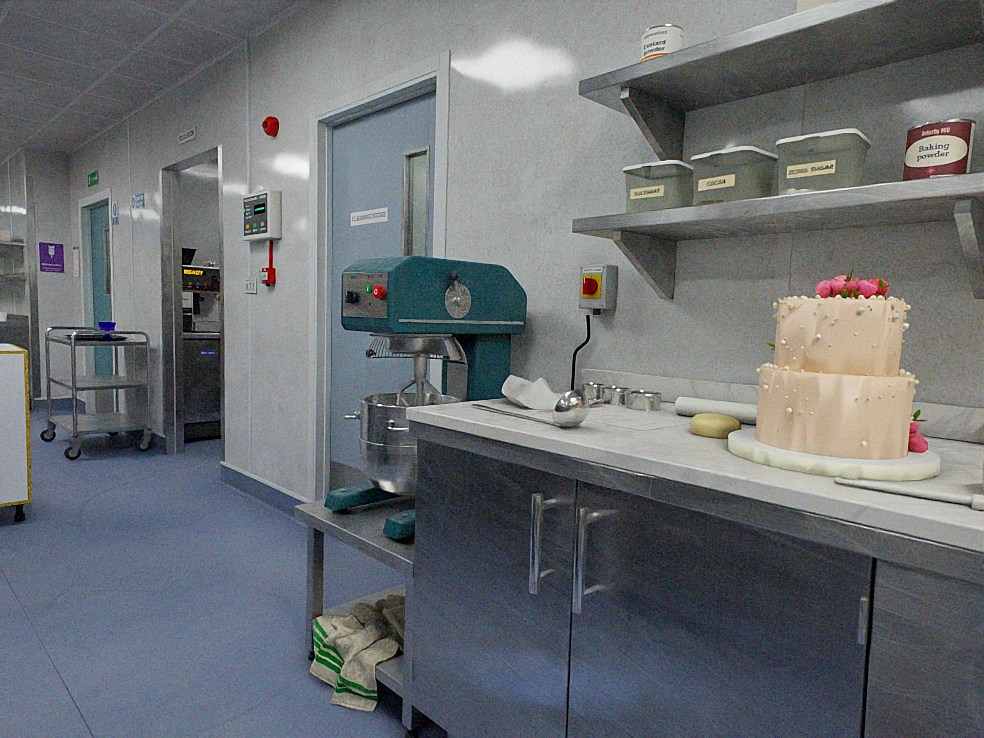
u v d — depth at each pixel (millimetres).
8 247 6551
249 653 2120
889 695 854
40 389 6592
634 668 1133
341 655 1928
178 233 4805
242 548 3028
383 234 2900
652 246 1695
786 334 1069
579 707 1226
